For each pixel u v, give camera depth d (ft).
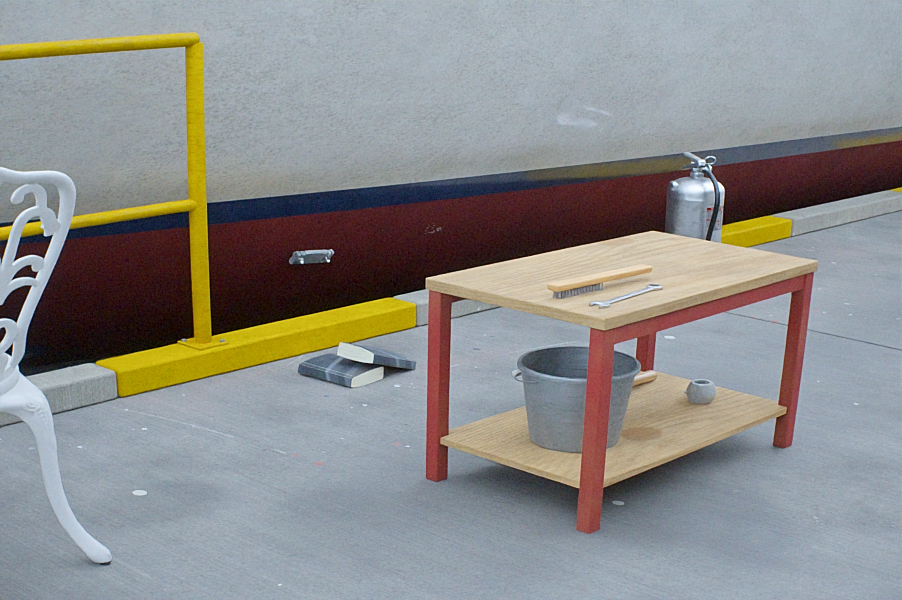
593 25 13.798
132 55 11.095
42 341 14.054
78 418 10.485
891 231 18.044
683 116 15.530
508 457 8.931
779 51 16.023
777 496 9.166
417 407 10.896
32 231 10.115
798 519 8.783
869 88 17.922
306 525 8.639
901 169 21.119
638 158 15.613
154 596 7.606
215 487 9.214
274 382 11.452
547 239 16.410
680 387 10.384
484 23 12.912
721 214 14.812
